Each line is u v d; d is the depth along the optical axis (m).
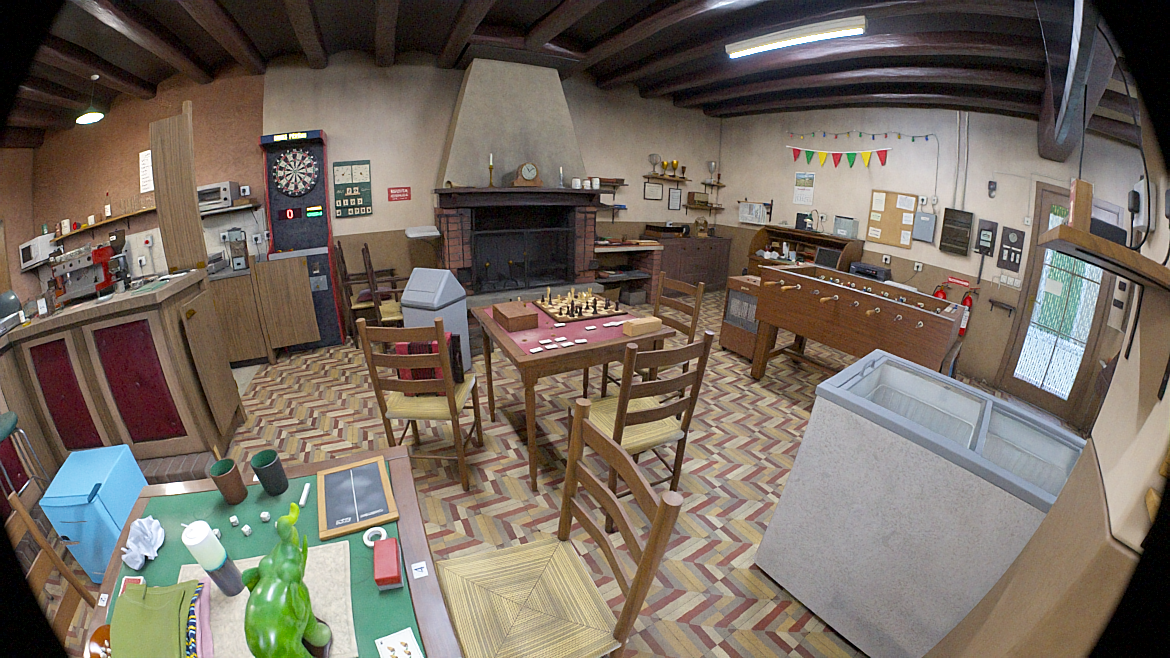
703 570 1.258
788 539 1.082
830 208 3.987
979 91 1.835
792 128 4.185
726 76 3.254
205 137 2.255
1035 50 0.782
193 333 1.382
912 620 0.634
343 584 0.479
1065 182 1.428
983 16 0.970
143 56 1.230
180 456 1.346
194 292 1.522
